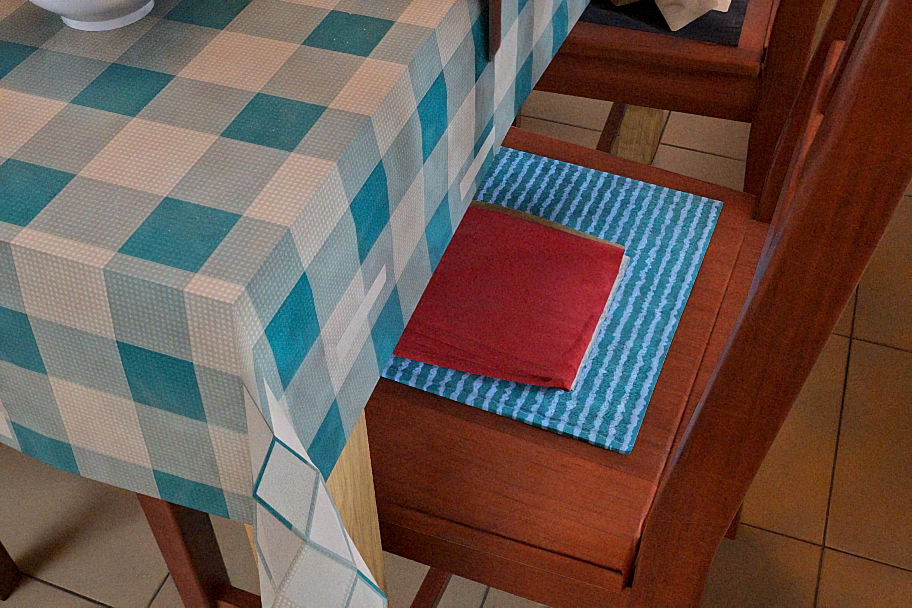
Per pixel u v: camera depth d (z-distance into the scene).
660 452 0.650
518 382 0.687
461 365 0.692
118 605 1.067
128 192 0.365
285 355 0.361
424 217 0.480
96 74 0.420
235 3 0.460
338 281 0.393
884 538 1.114
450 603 1.066
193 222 0.353
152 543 1.120
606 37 1.004
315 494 0.353
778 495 1.155
